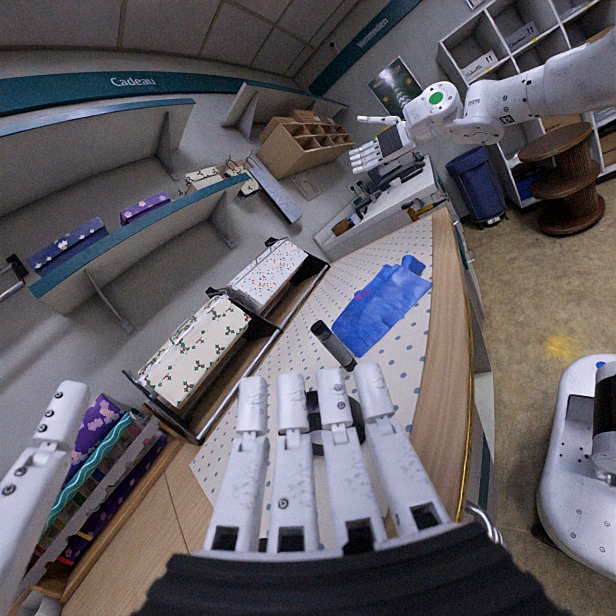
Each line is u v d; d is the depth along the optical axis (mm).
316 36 1384
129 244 475
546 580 227
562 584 199
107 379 474
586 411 323
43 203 417
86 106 521
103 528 283
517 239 1326
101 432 337
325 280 725
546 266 973
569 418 376
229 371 648
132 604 126
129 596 136
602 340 519
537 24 646
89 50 521
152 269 643
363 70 1582
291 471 65
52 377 374
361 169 491
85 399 65
